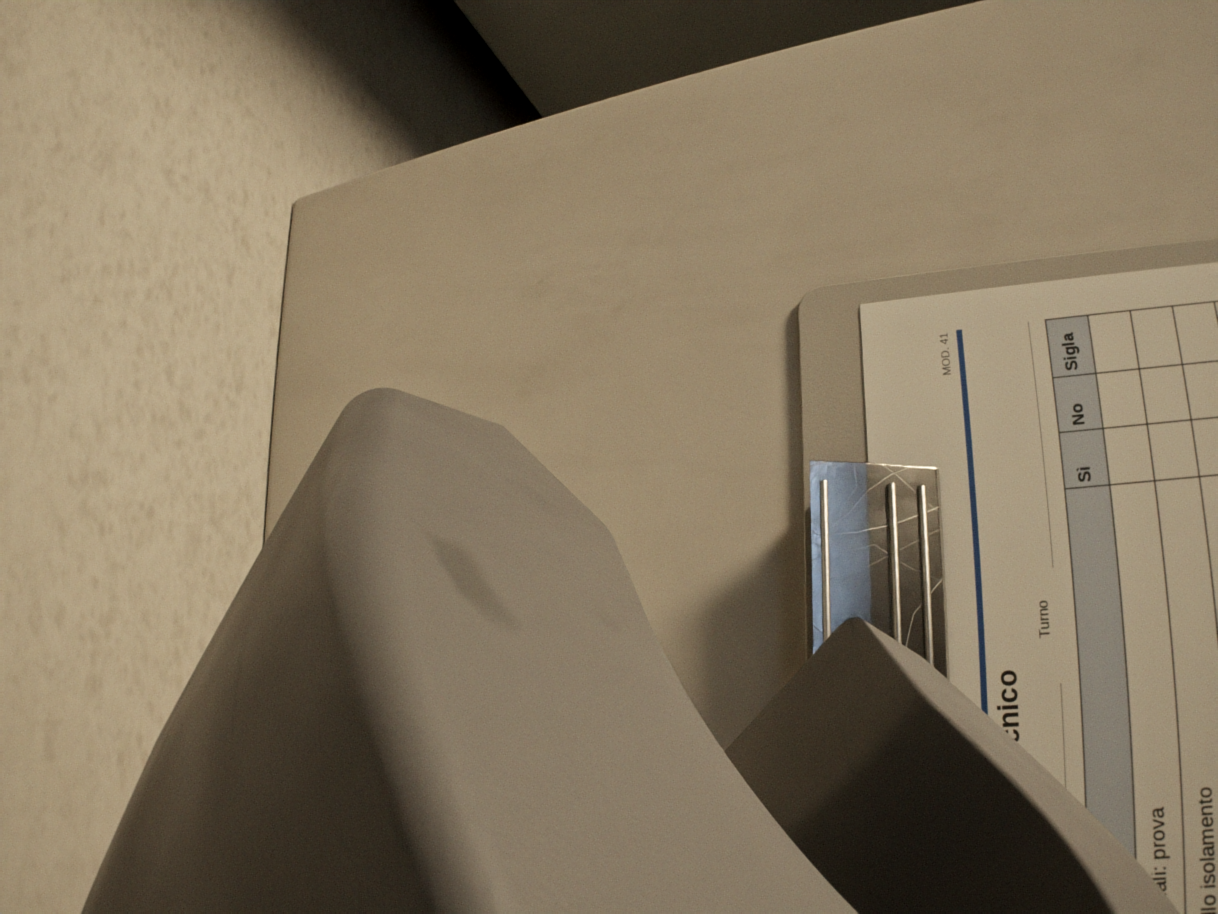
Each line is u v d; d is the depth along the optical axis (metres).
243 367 0.394
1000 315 0.305
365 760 0.052
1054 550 0.278
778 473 0.320
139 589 0.324
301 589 0.069
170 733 0.099
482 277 0.386
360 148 0.503
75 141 0.324
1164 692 0.256
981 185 0.324
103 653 0.304
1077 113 0.320
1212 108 0.303
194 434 0.362
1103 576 0.271
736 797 0.063
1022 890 0.092
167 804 0.080
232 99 0.410
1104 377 0.288
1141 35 0.319
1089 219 0.307
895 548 0.285
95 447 0.316
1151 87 0.313
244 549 0.377
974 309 0.309
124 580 0.318
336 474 0.080
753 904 0.055
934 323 0.312
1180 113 0.306
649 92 0.386
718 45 0.604
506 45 0.595
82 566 0.303
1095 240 0.305
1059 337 0.296
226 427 0.379
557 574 0.078
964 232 0.322
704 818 0.059
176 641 0.335
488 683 0.058
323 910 0.052
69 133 0.321
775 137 0.359
